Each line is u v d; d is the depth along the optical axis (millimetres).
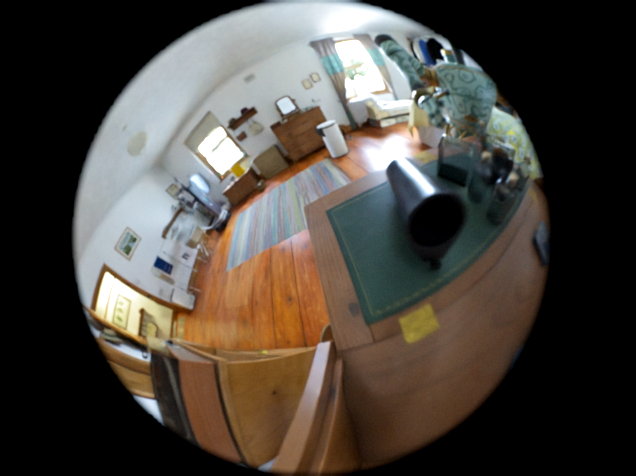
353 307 174
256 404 160
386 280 172
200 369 134
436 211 142
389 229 210
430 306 120
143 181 1389
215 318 1371
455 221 102
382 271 182
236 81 1274
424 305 126
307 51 994
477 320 65
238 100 1645
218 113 1711
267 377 259
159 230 1775
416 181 120
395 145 1547
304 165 2434
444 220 124
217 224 2669
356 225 247
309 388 84
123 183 703
